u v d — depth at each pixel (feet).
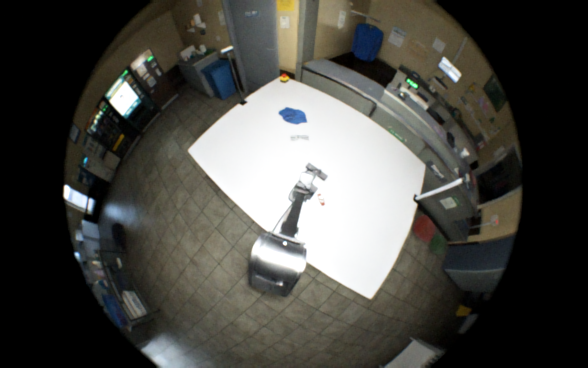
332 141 3.076
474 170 3.807
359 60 7.025
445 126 5.241
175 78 7.522
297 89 3.745
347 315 3.657
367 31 3.573
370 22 3.751
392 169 2.874
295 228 0.970
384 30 3.716
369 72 7.371
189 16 2.325
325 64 3.926
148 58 3.054
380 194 2.664
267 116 3.318
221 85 6.333
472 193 2.292
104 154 3.974
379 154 3.001
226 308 3.694
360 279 2.085
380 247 2.289
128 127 4.851
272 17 2.503
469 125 3.483
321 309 3.833
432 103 5.346
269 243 0.661
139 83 4.185
